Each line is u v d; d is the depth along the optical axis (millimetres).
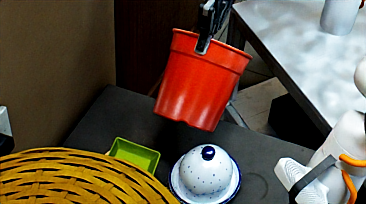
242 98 1831
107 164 668
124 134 1211
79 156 675
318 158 760
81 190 616
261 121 1777
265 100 1844
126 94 1290
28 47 950
